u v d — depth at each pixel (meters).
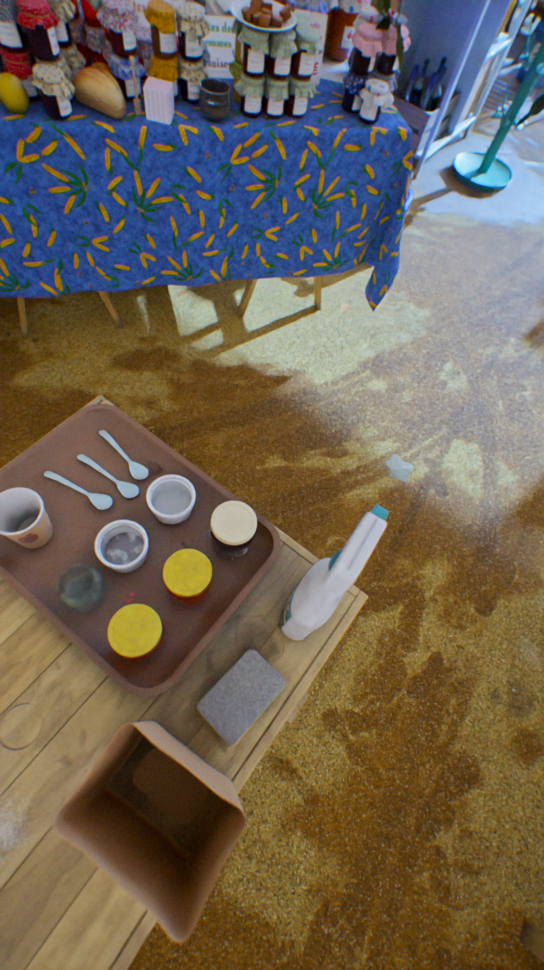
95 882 0.498
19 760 0.539
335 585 0.438
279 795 1.193
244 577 0.670
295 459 1.700
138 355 1.841
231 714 0.560
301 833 1.161
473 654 1.438
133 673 0.590
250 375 1.867
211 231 1.533
